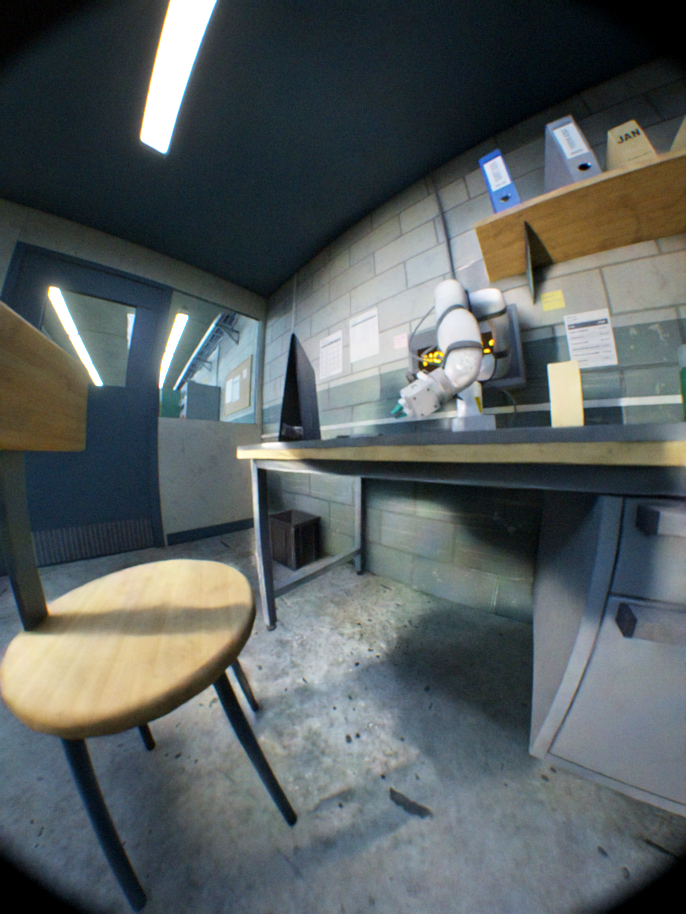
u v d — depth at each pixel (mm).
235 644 209
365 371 1213
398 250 1022
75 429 261
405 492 1066
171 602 256
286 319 1766
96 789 101
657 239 344
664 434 123
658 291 378
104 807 98
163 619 221
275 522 1312
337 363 1357
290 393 612
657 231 324
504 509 767
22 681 92
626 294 443
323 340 1444
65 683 108
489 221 484
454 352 401
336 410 1372
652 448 131
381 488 1161
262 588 741
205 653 184
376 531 1185
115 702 110
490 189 469
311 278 1537
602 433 160
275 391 1871
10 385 135
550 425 654
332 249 1374
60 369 213
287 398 591
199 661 173
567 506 321
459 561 882
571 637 197
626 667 141
